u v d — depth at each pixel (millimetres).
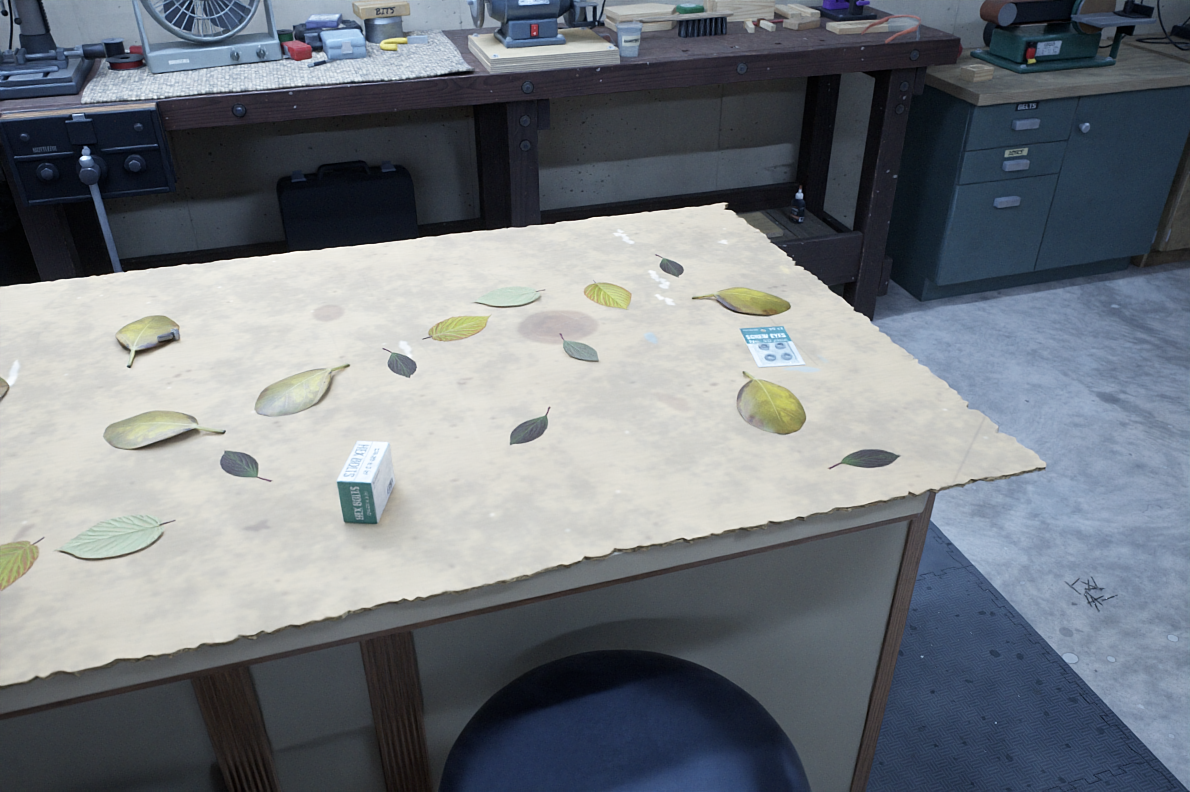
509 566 1045
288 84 2487
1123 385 3139
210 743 1202
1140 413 2998
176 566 1046
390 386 1361
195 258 3121
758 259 1726
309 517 1116
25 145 2295
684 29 2971
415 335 1488
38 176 2323
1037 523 2550
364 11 2831
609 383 1367
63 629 968
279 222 3269
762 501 1140
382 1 2891
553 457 1215
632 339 1476
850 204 3927
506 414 1299
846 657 1509
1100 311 3584
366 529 1098
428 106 2608
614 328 1506
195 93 2429
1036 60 3413
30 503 1139
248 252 3162
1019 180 3401
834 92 3480
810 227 3519
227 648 975
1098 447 2844
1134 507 2607
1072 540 2493
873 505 1141
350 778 1311
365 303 1581
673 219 1887
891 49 2936
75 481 1175
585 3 2680
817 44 2907
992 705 2033
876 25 3048
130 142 2360
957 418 1289
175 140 3039
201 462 1208
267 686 1182
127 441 1237
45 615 984
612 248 1768
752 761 1039
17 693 926
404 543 1077
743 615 1383
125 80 2533
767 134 3651
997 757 1924
